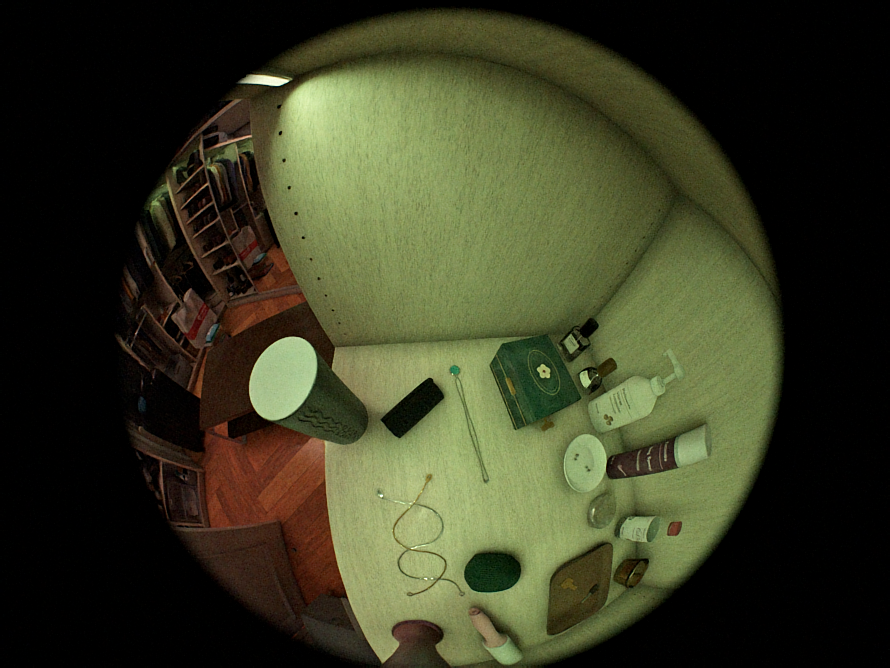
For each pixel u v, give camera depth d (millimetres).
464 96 75
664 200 126
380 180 138
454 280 264
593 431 304
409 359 355
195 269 795
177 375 577
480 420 307
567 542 180
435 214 180
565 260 248
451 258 232
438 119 95
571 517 209
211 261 959
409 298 280
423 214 178
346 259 205
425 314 315
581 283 293
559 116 82
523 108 82
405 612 94
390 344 368
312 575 401
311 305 251
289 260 180
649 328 245
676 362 154
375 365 340
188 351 779
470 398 327
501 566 140
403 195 157
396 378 332
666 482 148
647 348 252
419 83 60
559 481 251
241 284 1436
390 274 238
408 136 106
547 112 81
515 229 204
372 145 106
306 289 225
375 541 176
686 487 98
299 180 110
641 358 267
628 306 292
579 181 144
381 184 142
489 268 253
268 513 575
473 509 224
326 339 890
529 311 345
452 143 117
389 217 174
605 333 363
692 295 143
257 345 799
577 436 278
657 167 87
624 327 308
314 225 157
